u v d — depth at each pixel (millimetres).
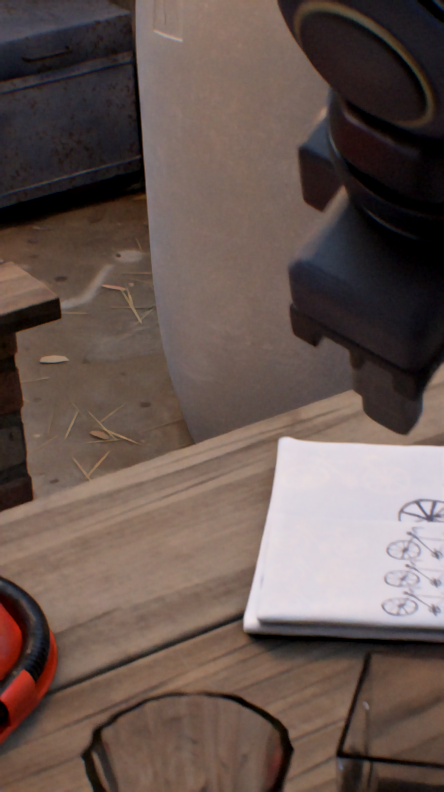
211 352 2946
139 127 4232
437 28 431
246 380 2939
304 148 578
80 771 914
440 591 1004
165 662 987
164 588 1045
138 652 997
